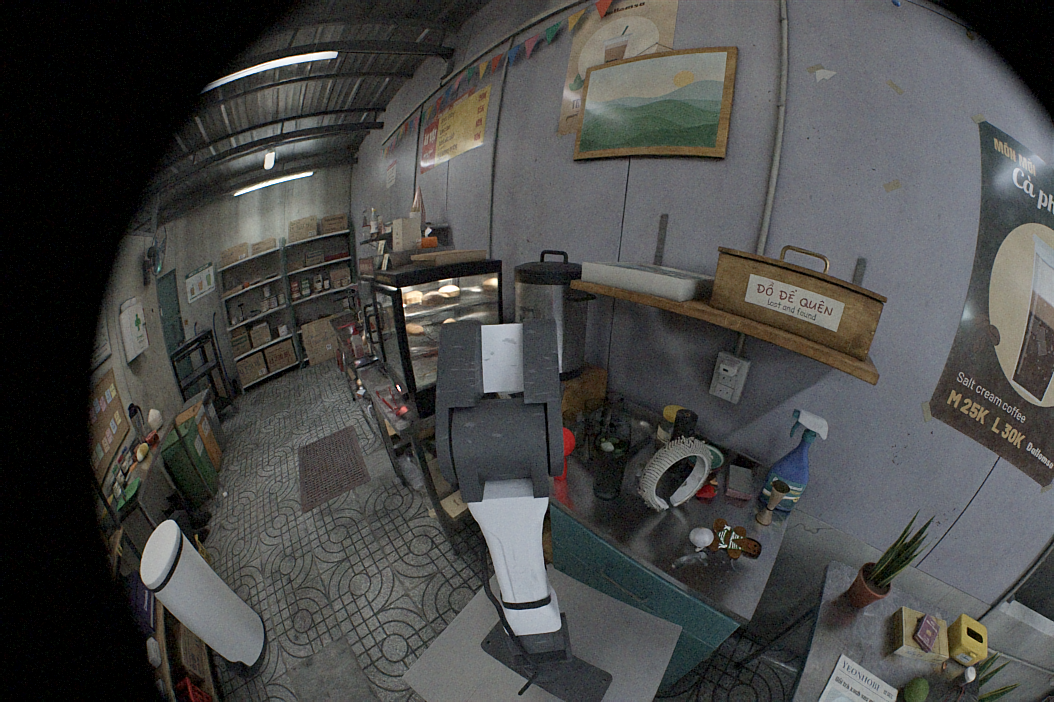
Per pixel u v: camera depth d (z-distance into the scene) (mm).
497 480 243
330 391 2448
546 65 654
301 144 1250
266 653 537
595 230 883
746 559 612
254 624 560
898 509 625
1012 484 362
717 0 282
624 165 729
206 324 1460
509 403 219
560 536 771
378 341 961
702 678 978
